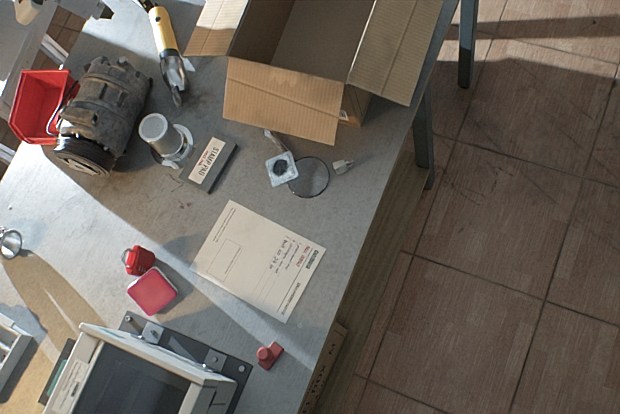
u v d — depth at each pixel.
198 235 1.160
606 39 2.014
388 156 1.133
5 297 1.201
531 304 1.819
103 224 1.206
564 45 2.036
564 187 1.900
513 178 1.939
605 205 1.861
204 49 1.094
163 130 1.143
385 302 1.903
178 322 1.117
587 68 1.998
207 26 1.115
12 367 1.146
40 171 1.271
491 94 2.036
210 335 1.099
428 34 1.034
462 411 1.769
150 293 1.106
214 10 1.122
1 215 1.258
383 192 1.123
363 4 1.234
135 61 1.306
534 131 1.971
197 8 1.315
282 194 1.151
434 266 1.906
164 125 1.146
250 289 1.108
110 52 1.326
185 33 1.302
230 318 1.101
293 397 1.039
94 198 1.227
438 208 1.958
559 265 1.836
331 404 1.652
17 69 1.454
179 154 1.211
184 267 1.147
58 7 2.508
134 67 1.302
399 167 1.811
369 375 1.849
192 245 1.156
